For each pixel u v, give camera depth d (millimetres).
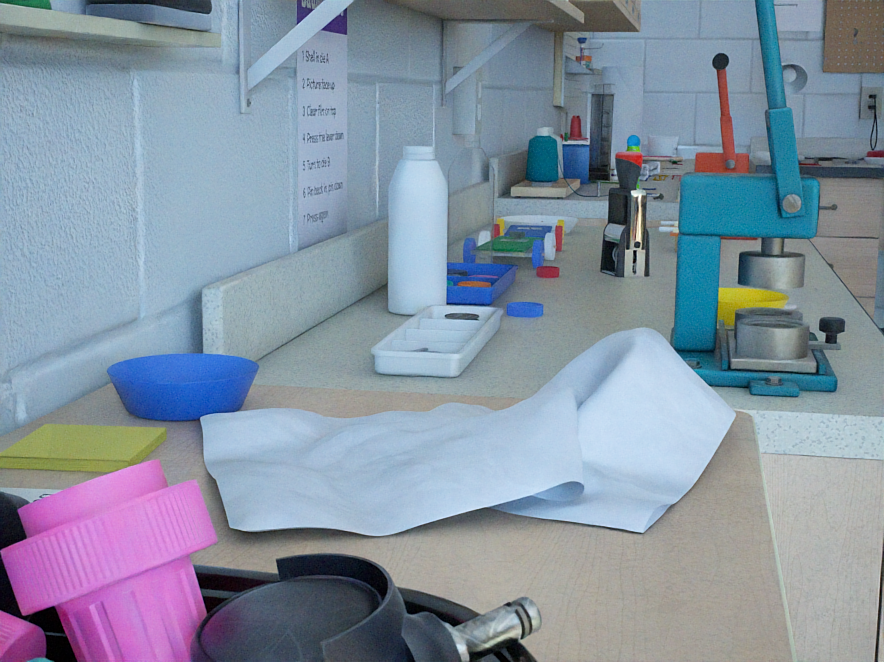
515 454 693
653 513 685
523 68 3281
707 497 718
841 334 1398
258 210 1327
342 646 345
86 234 953
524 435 707
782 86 1185
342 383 1134
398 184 1467
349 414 895
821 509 1056
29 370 886
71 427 823
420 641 362
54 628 442
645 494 707
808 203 1174
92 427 824
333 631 356
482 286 1623
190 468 762
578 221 2651
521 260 2000
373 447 750
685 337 1213
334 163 1591
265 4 1321
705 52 5127
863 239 4561
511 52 3057
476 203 2416
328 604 367
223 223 1229
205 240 1186
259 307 1221
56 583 373
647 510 665
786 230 1181
